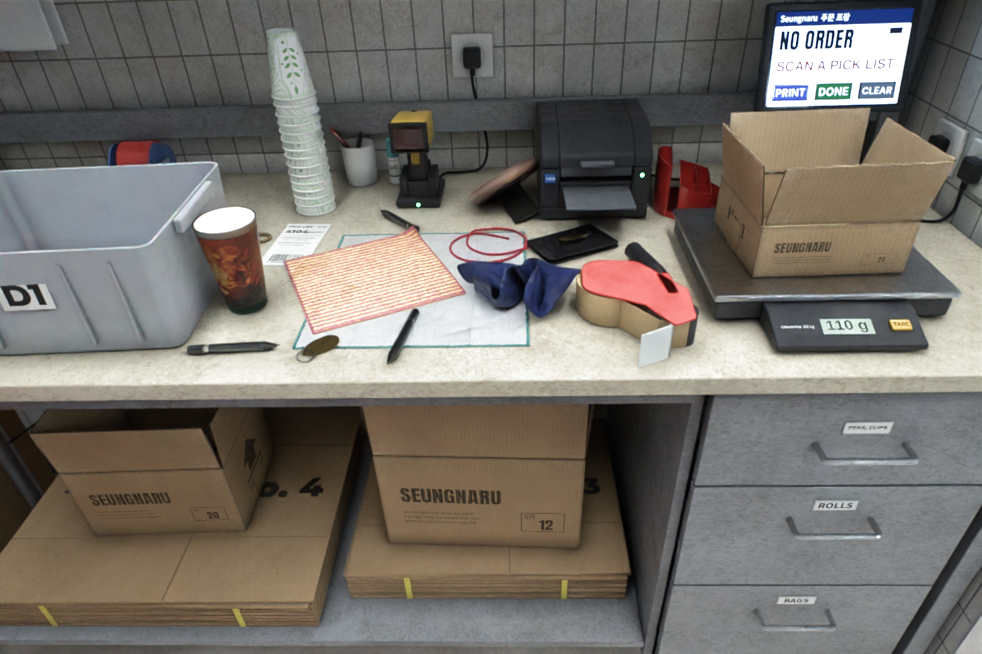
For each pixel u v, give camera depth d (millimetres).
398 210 1299
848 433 936
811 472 985
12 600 1332
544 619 1355
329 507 1501
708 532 1072
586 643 1316
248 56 1346
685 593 1172
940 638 1254
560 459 1235
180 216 909
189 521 1431
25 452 1738
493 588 1379
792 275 945
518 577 1346
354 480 1678
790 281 937
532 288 947
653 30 1301
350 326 969
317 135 1220
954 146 1182
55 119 1379
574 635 1325
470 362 891
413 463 1262
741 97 1321
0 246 1075
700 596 1177
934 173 837
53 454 1298
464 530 1371
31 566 1397
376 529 1446
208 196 998
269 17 1302
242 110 1359
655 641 1365
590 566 1352
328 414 1760
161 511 1411
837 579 1138
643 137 1171
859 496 1014
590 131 1182
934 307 919
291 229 1242
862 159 1398
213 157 1474
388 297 1028
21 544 1445
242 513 1433
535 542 1382
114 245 1151
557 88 1369
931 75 1257
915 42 1167
